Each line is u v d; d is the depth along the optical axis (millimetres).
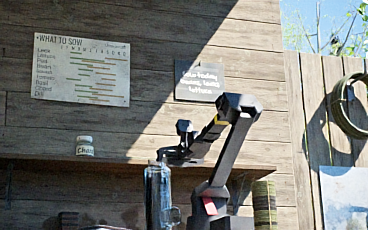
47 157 2540
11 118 2737
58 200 2696
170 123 2948
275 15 3295
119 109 2894
